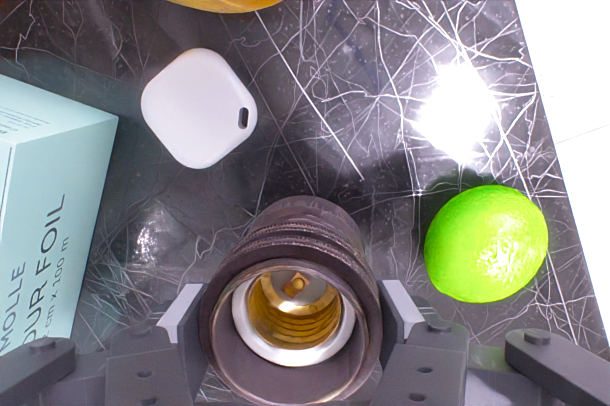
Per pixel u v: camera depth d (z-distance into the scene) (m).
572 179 0.977
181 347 0.119
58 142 0.157
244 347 0.146
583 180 0.975
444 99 0.187
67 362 0.104
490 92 0.185
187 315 0.125
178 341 0.119
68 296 0.209
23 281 0.165
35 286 0.175
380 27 0.182
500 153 0.190
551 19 0.902
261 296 0.162
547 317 0.207
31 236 0.160
